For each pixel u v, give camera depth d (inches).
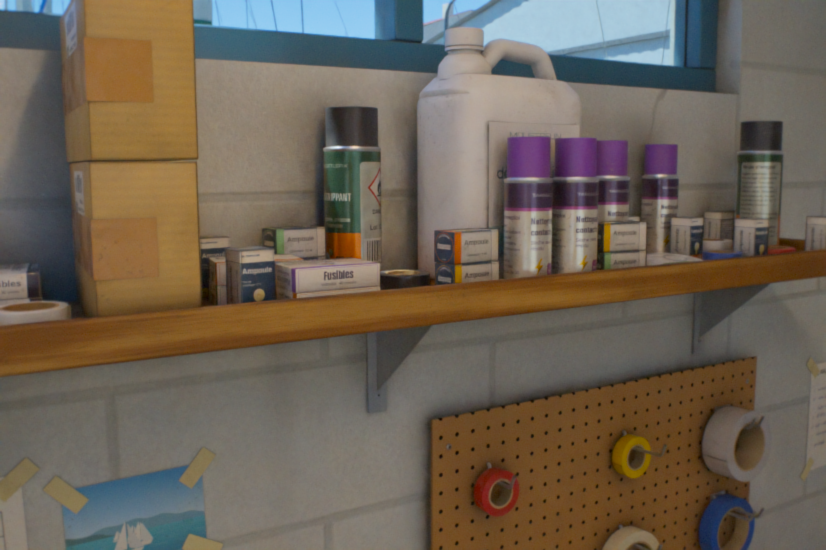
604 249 37.28
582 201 35.39
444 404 42.77
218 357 36.12
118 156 25.23
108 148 25.07
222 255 33.60
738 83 52.23
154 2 25.20
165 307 26.43
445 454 42.08
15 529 32.41
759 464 52.29
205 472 36.37
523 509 45.27
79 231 29.07
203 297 33.35
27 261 31.66
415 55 41.65
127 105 25.16
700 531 52.75
